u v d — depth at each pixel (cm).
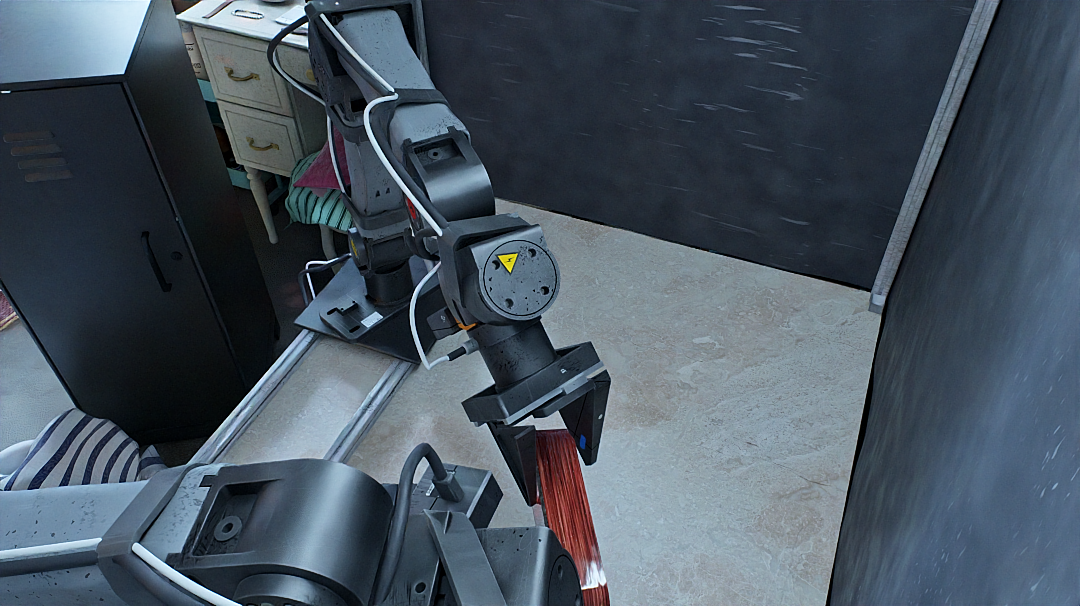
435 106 70.1
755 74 104.3
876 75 98.8
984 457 41.9
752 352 110.5
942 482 50.9
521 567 38.1
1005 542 36.5
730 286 119.5
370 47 73.7
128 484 39.2
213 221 181.4
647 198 123.1
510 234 60.0
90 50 144.3
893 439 73.4
